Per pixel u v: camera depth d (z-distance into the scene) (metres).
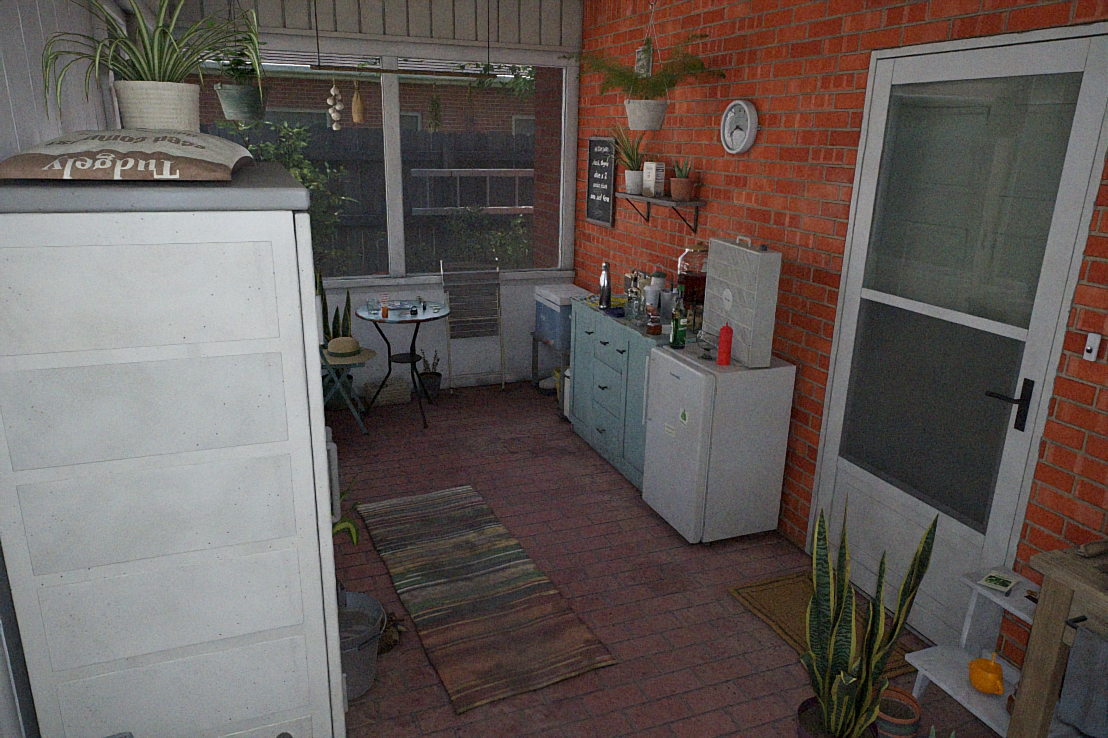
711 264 3.649
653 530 3.695
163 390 1.053
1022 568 2.514
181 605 1.146
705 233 4.065
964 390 2.667
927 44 2.678
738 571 3.367
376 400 5.250
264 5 4.551
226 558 1.152
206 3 4.446
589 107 5.259
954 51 2.621
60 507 1.048
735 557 3.475
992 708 2.229
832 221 3.179
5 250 0.944
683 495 3.516
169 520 1.105
